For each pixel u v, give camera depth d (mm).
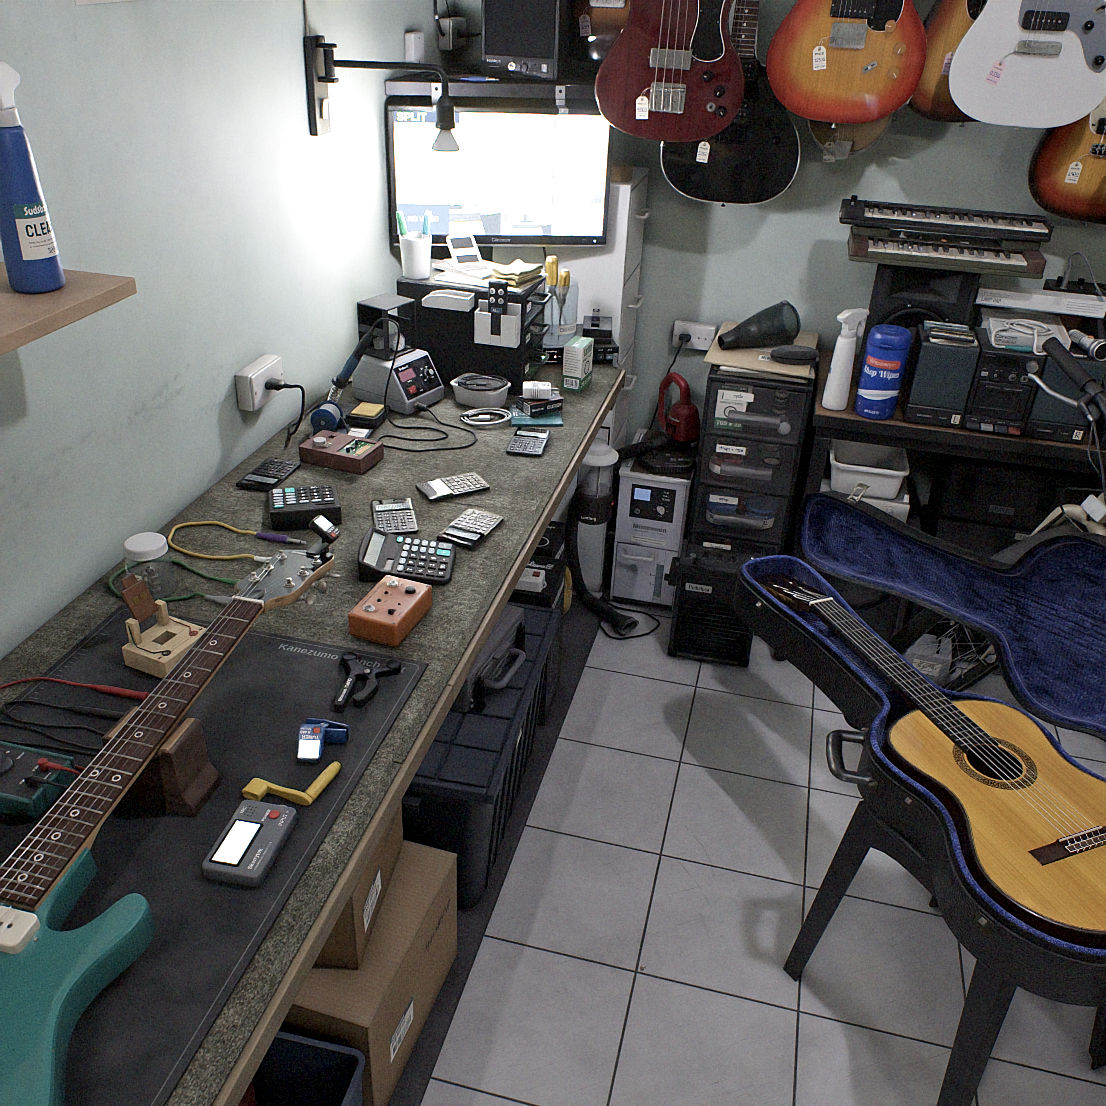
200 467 1822
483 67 2430
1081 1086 1782
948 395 2355
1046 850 1463
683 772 2425
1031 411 2330
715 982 1932
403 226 2183
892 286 2467
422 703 1355
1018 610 1807
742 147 2480
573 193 2463
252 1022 948
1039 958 1358
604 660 2796
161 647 1379
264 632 1472
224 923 1037
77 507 1511
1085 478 2860
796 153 2457
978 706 1748
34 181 1134
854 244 2379
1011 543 2665
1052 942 1344
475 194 2433
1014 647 1815
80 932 935
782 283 2804
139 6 1467
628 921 2046
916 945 2024
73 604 1520
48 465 1435
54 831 1015
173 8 1542
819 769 2454
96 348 1495
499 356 2254
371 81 2249
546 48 2388
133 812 1162
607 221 2509
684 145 2510
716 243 2795
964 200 2593
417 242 2180
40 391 1396
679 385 2895
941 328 2343
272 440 2042
